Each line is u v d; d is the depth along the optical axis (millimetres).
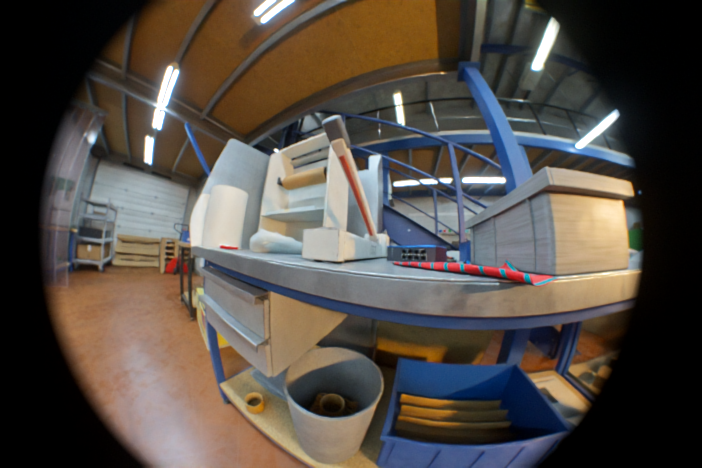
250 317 315
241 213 550
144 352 432
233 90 1297
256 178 802
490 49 1322
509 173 610
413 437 269
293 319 379
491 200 3334
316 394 436
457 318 155
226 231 487
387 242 720
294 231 947
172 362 508
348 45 909
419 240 1114
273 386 516
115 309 563
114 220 1465
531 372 403
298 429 235
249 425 353
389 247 410
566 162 1155
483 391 348
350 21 659
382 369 709
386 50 920
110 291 722
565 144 847
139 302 908
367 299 159
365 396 386
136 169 1935
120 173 1552
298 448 241
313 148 880
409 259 354
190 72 820
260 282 323
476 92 698
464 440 186
